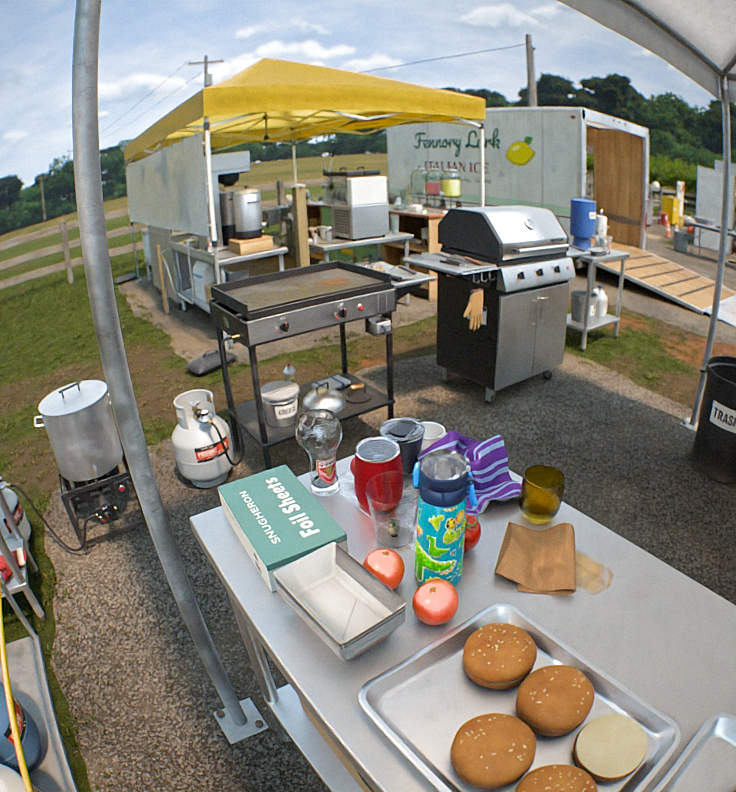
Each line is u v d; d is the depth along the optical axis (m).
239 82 3.696
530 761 0.451
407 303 5.296
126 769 1.141
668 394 3.347
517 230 2.889
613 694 0.537
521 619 0.670
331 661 0.645
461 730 0.498
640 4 1.293
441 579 0.707
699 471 2.473
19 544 1.759
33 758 0.985
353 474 1.016
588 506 2.309
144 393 3.622
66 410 1.874
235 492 0.902
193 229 4.120
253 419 2.647
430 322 4.808
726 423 2.235
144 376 3.917
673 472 2.491
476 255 2.960
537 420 3.079
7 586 1.529
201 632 1.142
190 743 1.277
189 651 1.626
